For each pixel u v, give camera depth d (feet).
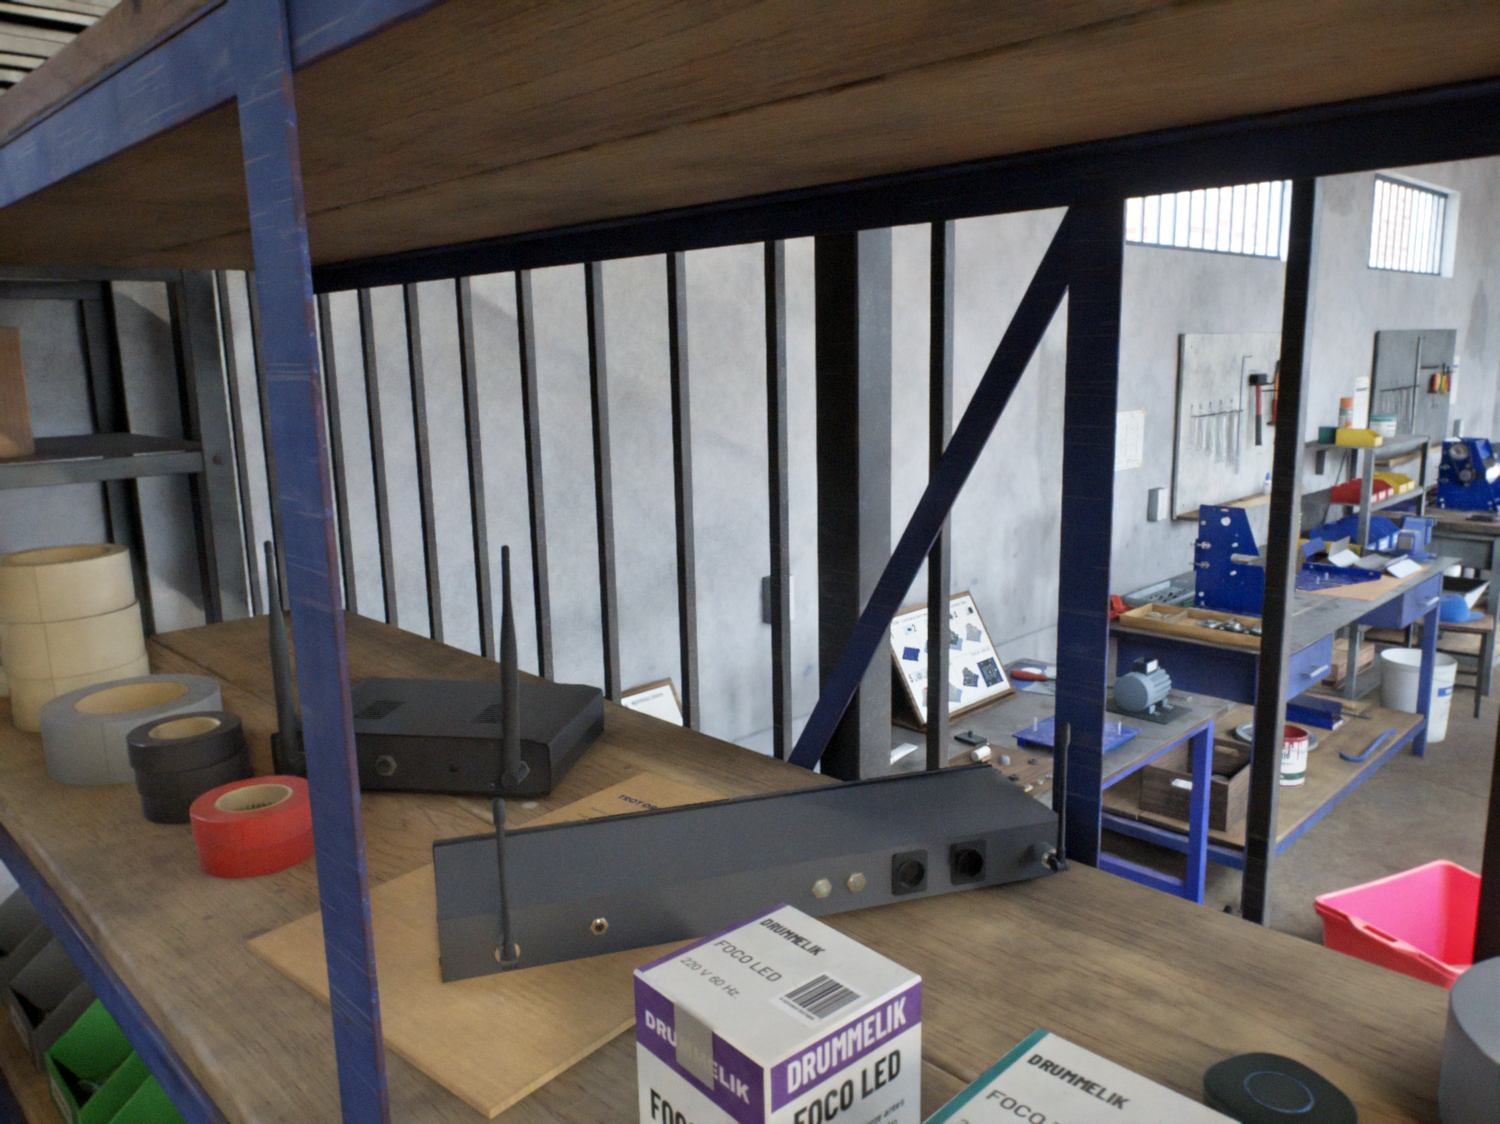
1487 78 1.449
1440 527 18.280
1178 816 12.348
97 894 2.116
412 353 3.974
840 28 1.161
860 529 2.529
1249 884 2.028
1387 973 1.758
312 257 3.692
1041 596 12.242
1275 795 1.987
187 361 5.590
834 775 2.691
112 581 3.095
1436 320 21.663
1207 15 1.144
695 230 2.683
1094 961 1.811
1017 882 2.081
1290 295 1.829
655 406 8.044
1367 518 16.192
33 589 2.965
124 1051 3.149
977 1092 0.926
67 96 1.416
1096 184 1.938
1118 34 1.208
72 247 3.195
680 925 1.870
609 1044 1.623
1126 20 1.168
